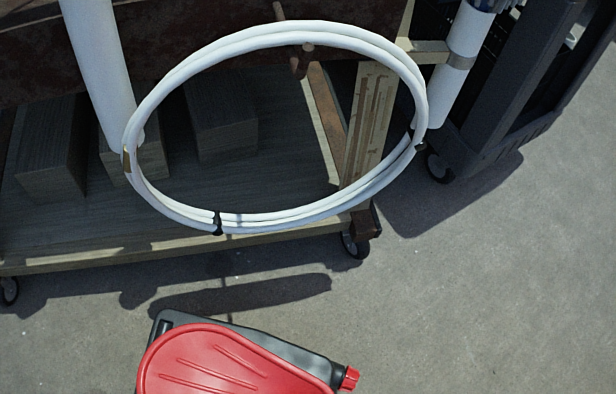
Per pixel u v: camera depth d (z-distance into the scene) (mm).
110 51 460
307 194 1017
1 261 823
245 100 963
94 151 1013
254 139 997
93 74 472
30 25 441
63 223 901
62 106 905
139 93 945
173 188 985
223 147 977
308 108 1156
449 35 686
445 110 805
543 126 1187
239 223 814
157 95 467
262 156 1059
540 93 1169
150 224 931
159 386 573
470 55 683
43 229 885
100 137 870
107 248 885
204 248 943
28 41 460
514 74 818
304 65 425
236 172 1027
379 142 856
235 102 957
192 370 596
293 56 472
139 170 623
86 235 895
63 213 914
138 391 555
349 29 492
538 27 711
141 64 559
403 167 737
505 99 870
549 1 661
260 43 447
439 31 1385
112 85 499
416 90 565
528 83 816
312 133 1112
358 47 482
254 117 940
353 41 476
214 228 770
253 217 824
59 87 544
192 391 579
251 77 1196
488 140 971
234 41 467
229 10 524
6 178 939
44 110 894
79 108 952
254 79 1193
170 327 839
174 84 461
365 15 582
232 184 1009
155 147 892
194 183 999
